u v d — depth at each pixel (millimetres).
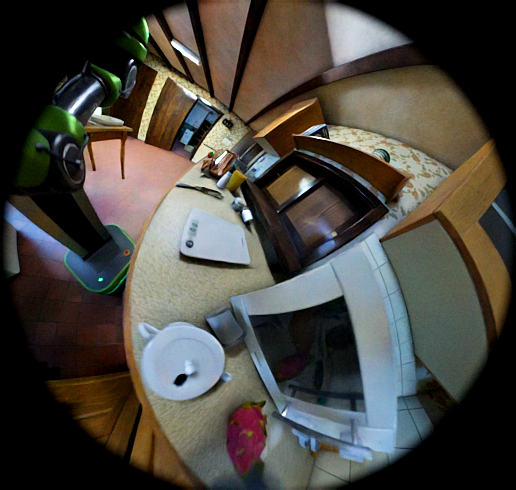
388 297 120
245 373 81
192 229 199
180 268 149
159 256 120
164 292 99
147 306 62
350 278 63
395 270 122
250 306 144
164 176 932
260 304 132
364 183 239
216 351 61
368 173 183
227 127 1343
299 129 395
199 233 212
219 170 438
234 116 1052
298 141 456
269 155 819
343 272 70
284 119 332
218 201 381
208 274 195
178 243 169
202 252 194
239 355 111
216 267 222
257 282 301
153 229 124
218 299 177
